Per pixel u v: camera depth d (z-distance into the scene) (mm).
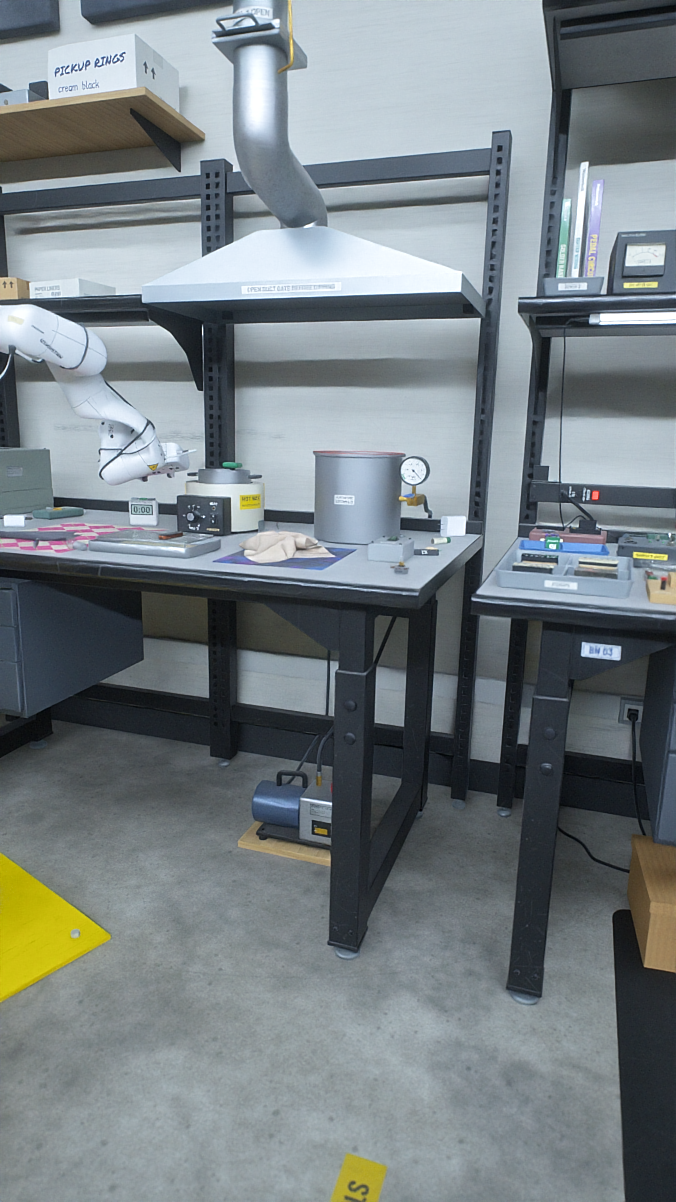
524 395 1936
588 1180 1059
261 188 1431
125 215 2184
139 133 2025
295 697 2335
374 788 2207
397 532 1720
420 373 2008
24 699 1567
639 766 1910
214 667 2284
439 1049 1278
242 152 1380
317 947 1523
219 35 1318
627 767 1920
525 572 1217
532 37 1765
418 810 1981
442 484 2051
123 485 2375
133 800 2103
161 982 1417
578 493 1763
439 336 1973
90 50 1851
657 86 1707
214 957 1487
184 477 2300
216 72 2016
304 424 2142
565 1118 1154
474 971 1465
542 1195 1036
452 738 2058
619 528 1929
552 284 1386
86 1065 1229
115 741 2493
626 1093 1197
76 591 1692
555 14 1352
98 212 2209
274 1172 1060
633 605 1133
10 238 2321
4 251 2227
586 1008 1377
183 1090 1187
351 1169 1066
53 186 2238
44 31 2131
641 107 1725
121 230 2198
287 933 1563
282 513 2042
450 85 1842
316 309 1916
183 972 1444
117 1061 1238
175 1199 1019
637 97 1724
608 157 1766
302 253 1559
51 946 1489
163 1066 1231
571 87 1634
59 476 2445
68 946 1490
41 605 1586
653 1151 1101
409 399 2032
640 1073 1235
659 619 1093
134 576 1369
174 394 2253
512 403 1949
